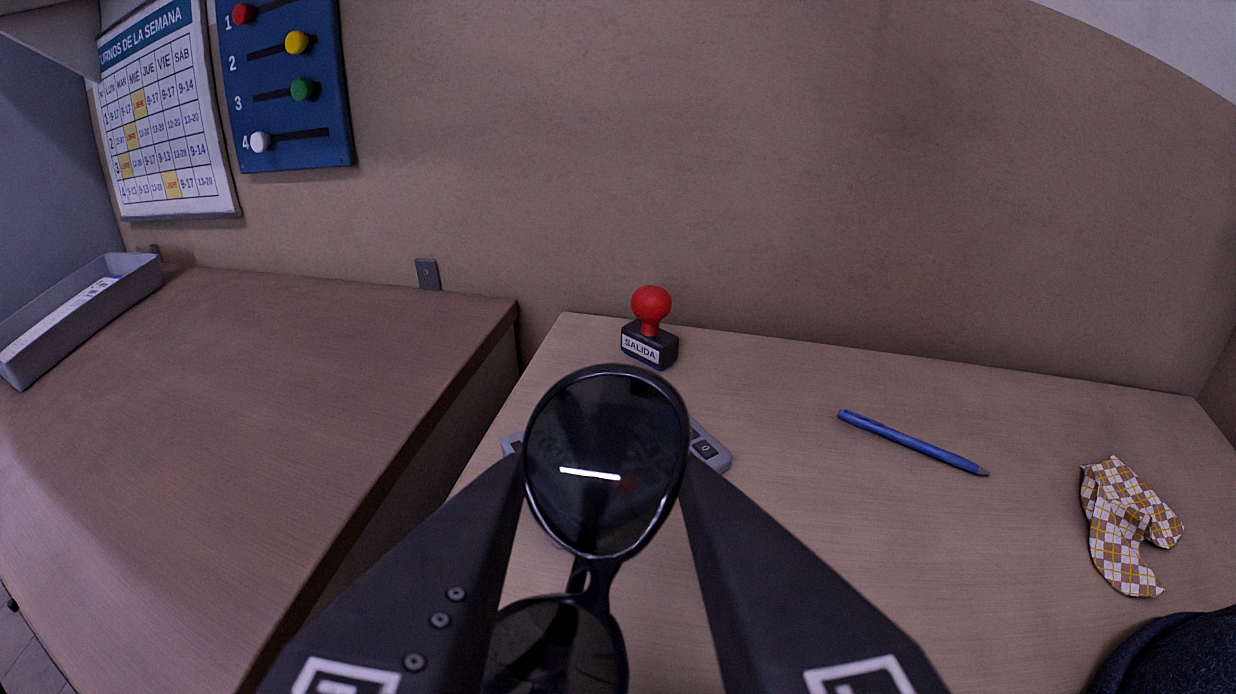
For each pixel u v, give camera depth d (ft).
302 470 1.078
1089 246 1.267
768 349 1.604
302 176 1.759
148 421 1.146
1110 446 1.150
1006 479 1.087
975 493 1.057
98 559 0.711
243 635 0.690
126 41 1.437
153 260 1.868
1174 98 0.892
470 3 1.305
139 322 1.660
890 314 1.594
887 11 1.098
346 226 1.851
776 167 1.422
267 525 0.924
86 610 0.592
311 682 0.199
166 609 0.679
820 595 0.299
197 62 1.479
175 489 0.954
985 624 0.756
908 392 1.414
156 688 0.529
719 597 0.331
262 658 0.677
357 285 1.947
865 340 1.668
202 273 2.097
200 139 1.692
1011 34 1.019
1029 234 1.318
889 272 1.516
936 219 1.384
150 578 0.726
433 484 1.392
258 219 1.928
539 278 1.806
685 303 1.741
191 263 2.205
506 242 1.751
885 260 1.498
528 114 1.481
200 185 1.834
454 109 1.510
